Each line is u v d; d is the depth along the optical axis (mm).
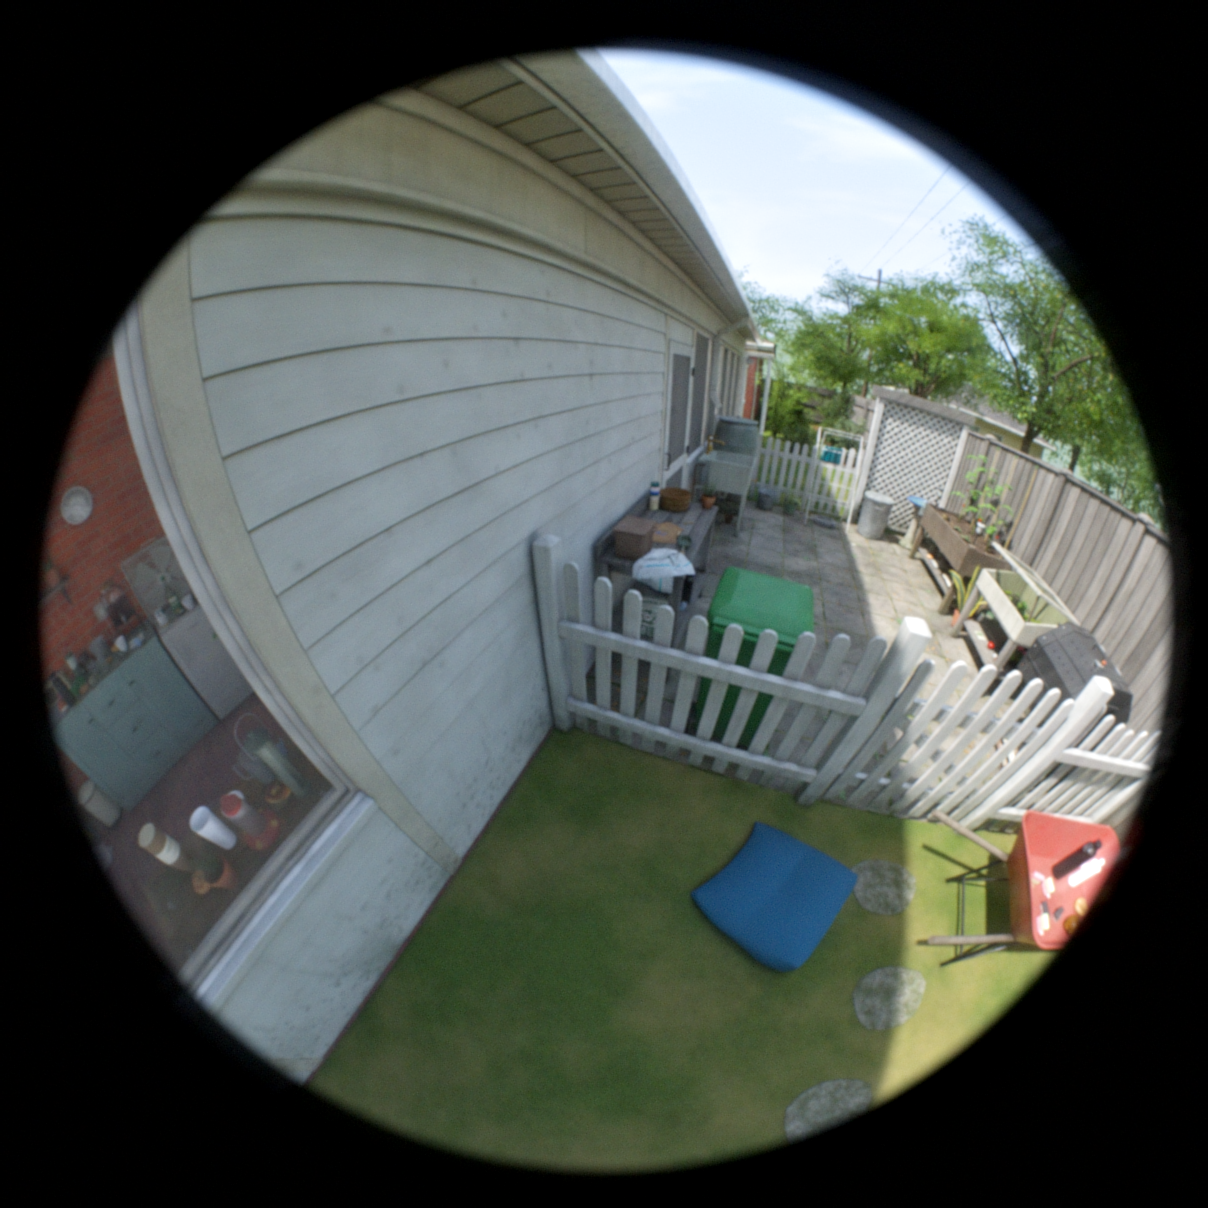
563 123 500
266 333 410
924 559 4069
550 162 715
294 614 655
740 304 2934
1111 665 991
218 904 466
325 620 731
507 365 1054
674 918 1302
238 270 299
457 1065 737
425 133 380
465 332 848
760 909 1207
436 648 1119
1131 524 991
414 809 1135
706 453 4105
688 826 1663
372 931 957
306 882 687
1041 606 1956
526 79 285
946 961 848
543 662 1862
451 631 1171
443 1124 504
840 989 932
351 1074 583
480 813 1584
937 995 756
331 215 377
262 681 628
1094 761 798
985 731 1098
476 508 1141
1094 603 1373
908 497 4084
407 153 388
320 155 255
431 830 1242
